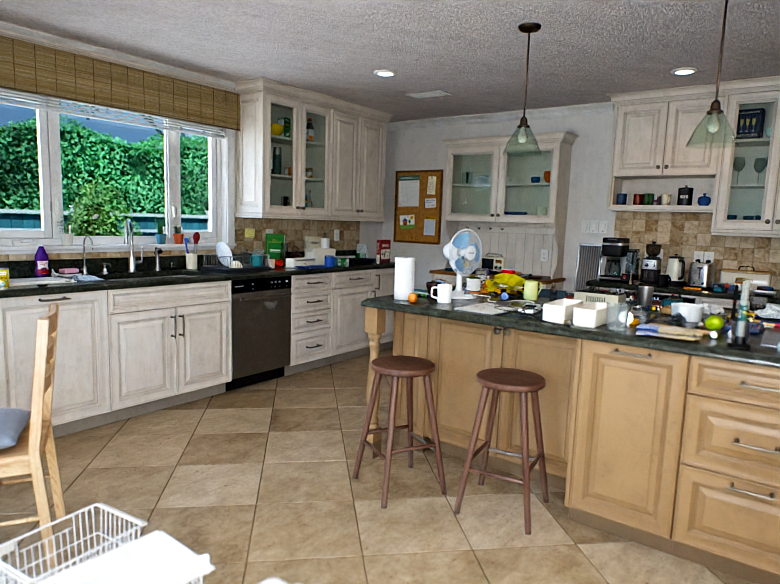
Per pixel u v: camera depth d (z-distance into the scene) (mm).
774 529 2072
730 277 4392
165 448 3258
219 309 4111
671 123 4456
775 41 3239
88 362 3392
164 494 2726
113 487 2778
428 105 5348
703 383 2180
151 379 3736
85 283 3368
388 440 2674
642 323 2550
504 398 2980
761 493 2089
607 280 4702
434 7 2901
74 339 3312
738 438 2116
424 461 3202
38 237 3741
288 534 2419
